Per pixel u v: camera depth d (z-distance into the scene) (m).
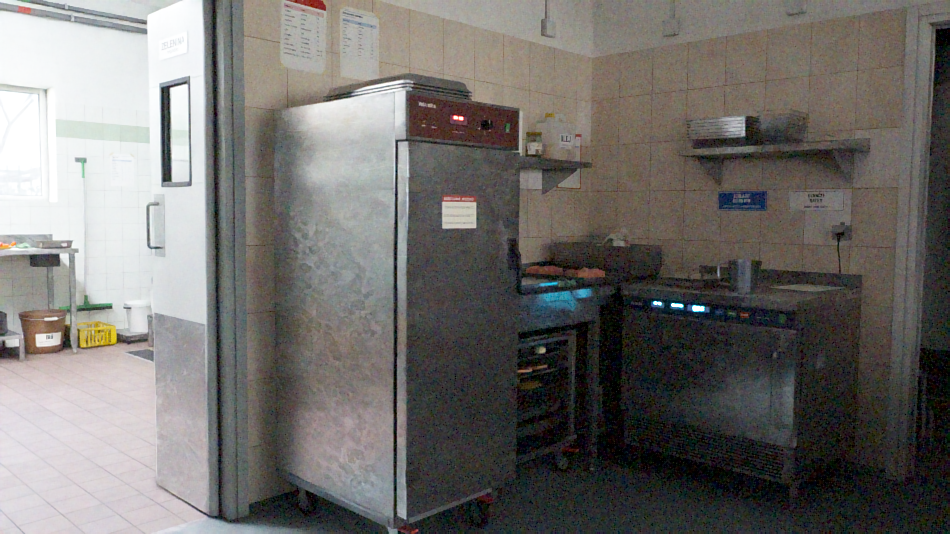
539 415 3.375
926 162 3.339
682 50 4.048
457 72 3.657
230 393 2.872
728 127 3.589
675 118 4.093
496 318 2.695
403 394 2.416
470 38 3.709
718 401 3.146
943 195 4.789
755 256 3.818
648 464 3.598
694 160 4.026
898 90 3.337
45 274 6.555
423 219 2.417
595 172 4.468
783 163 3.701
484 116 2.604
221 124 2.810
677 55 4.069
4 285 6.333
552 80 4.193
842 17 3.485
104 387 5.027
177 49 2.932
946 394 4.823
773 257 3.754
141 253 7.145
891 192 3.374
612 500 3.143
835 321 3.211
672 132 4.109
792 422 2.936
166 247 3.083
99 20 6.697
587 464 3.589
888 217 3.387
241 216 2.856
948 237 4.780
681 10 4.046
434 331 2.479
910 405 3.390
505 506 3.067
